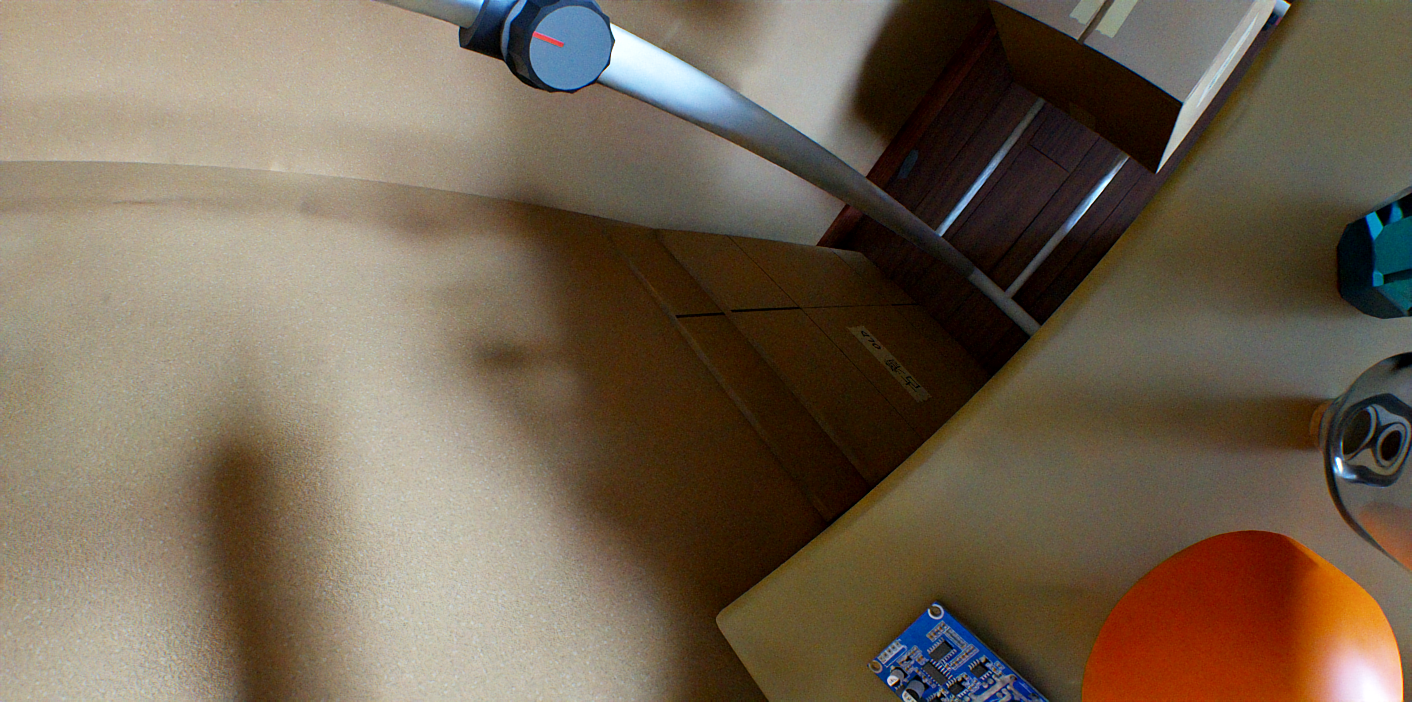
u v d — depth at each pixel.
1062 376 0.116
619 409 0.351
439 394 0.269
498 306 0.361
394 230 0.355
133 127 0.202
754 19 0.487
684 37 0.464
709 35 0.477
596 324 0.417
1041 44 0.456
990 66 0.722
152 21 0.165
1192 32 0.294
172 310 0.184
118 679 0.081
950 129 0.800
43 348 0.116
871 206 0.396
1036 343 0.121
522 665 0.186
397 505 0.206
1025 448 0.124
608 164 0.550
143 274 0.181
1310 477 0.067
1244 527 0.079
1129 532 0.103
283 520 0.165
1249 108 0.069
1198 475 0.089
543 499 0.259
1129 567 0.102
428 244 0.368
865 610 0.163
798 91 0.615
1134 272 0.099
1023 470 0.125
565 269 0.458
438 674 0.163
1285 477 0.072
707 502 0.328
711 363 0.456
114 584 0.099
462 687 0.164
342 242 0.309
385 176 0.396
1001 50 0.701
